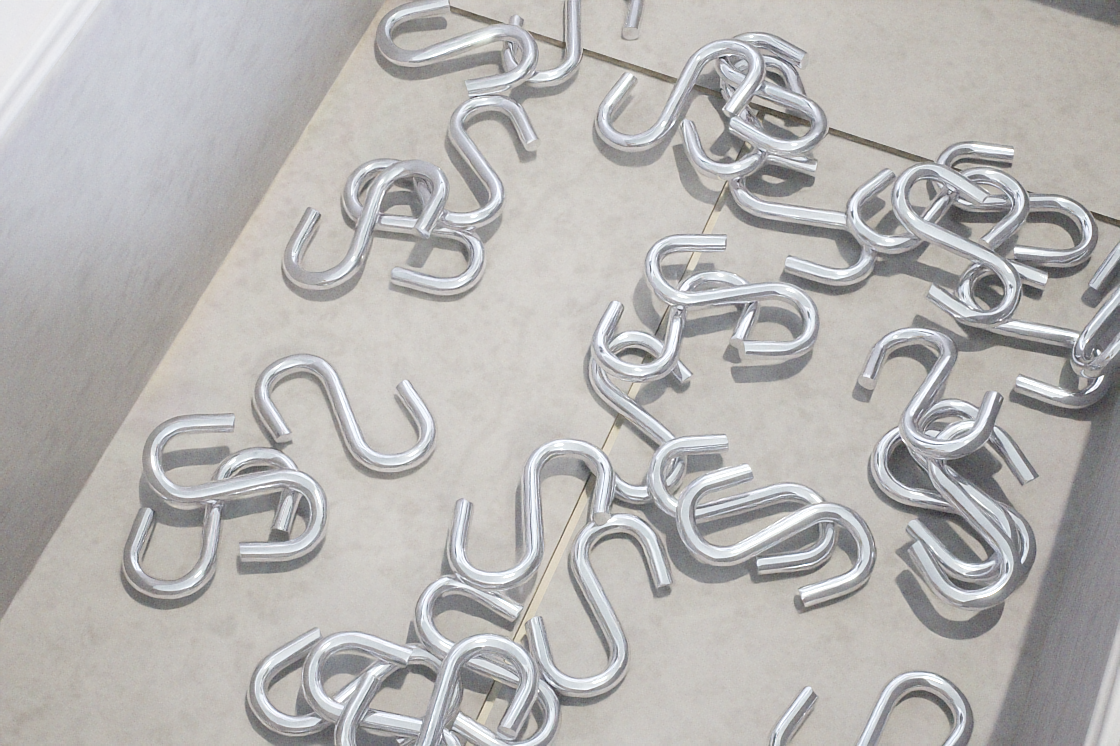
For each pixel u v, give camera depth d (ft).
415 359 2.070
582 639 1.900
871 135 2.222
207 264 2.094
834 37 2.299
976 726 1.855
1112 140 2.220
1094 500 1.890
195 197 2.001
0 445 1.774
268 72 2.071
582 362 2.069
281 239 2.152
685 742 1.845
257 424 2.026
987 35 2.303
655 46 2.290
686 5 2.325
